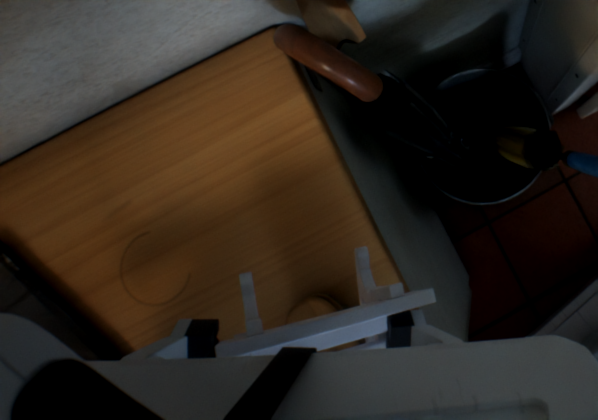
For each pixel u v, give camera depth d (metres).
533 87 1.348
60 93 0.458
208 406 0.149
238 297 0.503
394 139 0.771
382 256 0.521
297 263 0.513
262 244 0.514
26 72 0.403
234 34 0.532
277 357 0.172
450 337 0.216
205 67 0.540
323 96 0.660
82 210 0.506
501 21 1.002
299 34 0.453
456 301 0.864
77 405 0.069
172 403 0.148
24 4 0.337
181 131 0.527
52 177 0.509
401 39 0.811
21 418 0.061
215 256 0.509
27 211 0.501
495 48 1.183
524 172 1.176
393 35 0.777
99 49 0.431
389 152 1.004
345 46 0.720
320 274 0.513
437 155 0.849
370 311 0.217
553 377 0.180
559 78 1.034
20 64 0.390
